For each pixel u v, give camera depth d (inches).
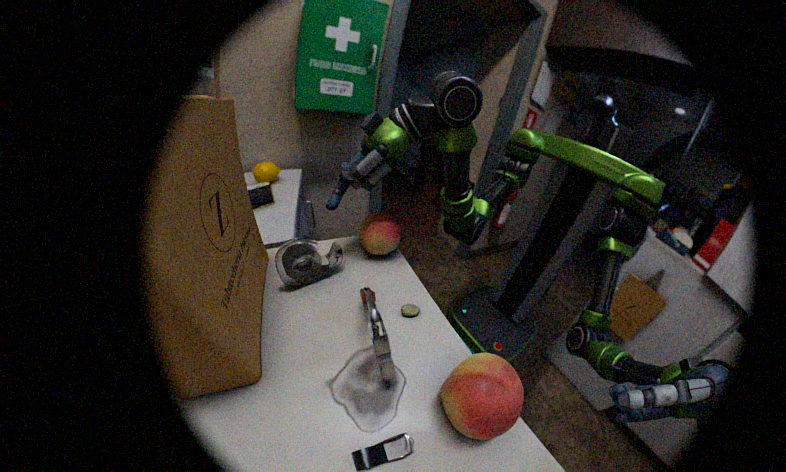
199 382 3.59
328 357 7.37
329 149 29.40
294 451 4.16
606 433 30.62
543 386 40.06
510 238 89.68
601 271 18.92
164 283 2.10
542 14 28.64
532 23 31.29
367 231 12.02
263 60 15.17
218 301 4.24
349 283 11.12
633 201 15.82
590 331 17.19
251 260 7.72
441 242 82.77
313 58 16.54
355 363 7.56
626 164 17.27
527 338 39.35
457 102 8.84
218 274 4.53
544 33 33.07
